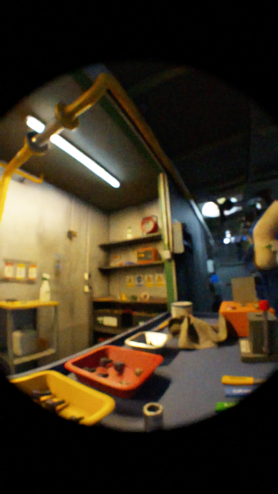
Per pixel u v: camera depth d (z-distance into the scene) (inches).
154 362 11.28
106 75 31.19
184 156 76.17
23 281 63.83
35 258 69.96
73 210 92.87
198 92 48.15
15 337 49.89
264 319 10.74
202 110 55.18
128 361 12.28
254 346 11.21
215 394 7.89
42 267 72.24
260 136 64.65
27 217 69.03
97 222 109.23
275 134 61.59
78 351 80.76
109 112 43.20
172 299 60.93
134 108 42.69
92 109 45.30
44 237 75.20
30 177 66.07
